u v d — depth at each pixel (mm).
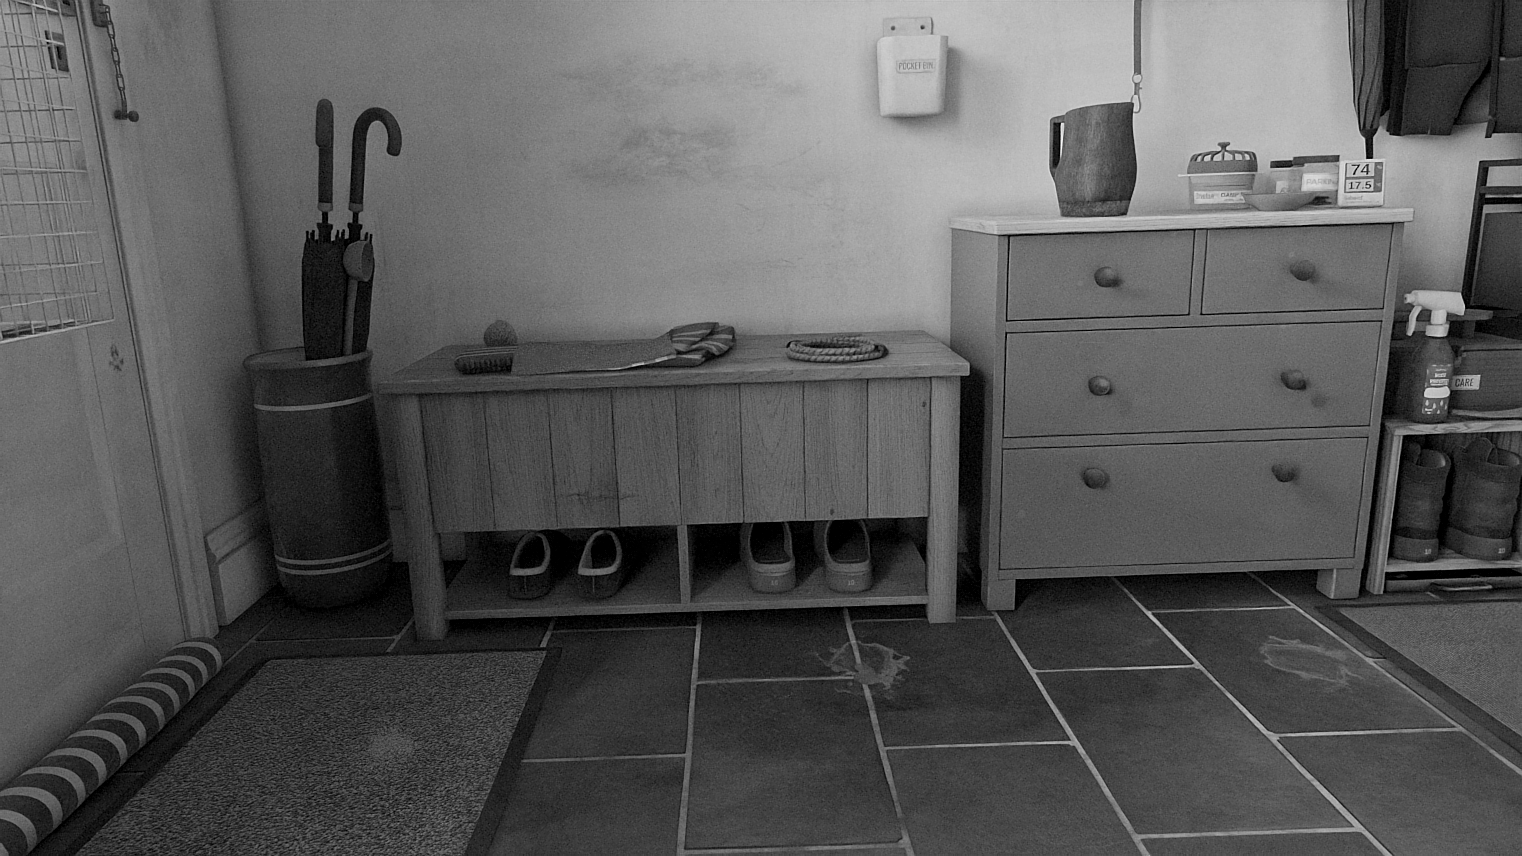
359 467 1844
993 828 1169
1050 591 1847
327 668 1616
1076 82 1913
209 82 1845
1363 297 1644
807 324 2015
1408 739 1327
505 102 1910
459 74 1897
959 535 1974
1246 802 1204
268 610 1875
